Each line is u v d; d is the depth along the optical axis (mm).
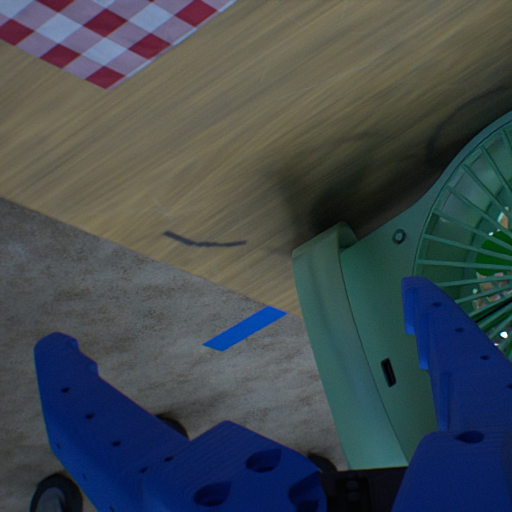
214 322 2139
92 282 1920
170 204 402
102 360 2138
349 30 355
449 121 408
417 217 423
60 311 1964
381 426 372
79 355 246
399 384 410
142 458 219
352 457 375
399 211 447
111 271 1909
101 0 316
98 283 1927
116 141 367
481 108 407
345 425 374
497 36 377
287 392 2466
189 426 2469
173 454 205
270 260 450
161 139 372
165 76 349
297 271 404
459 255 439
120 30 327
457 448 200
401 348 413
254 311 2147
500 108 411
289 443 2691
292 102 376
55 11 314
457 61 382
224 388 2369
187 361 2232
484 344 245
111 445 223
